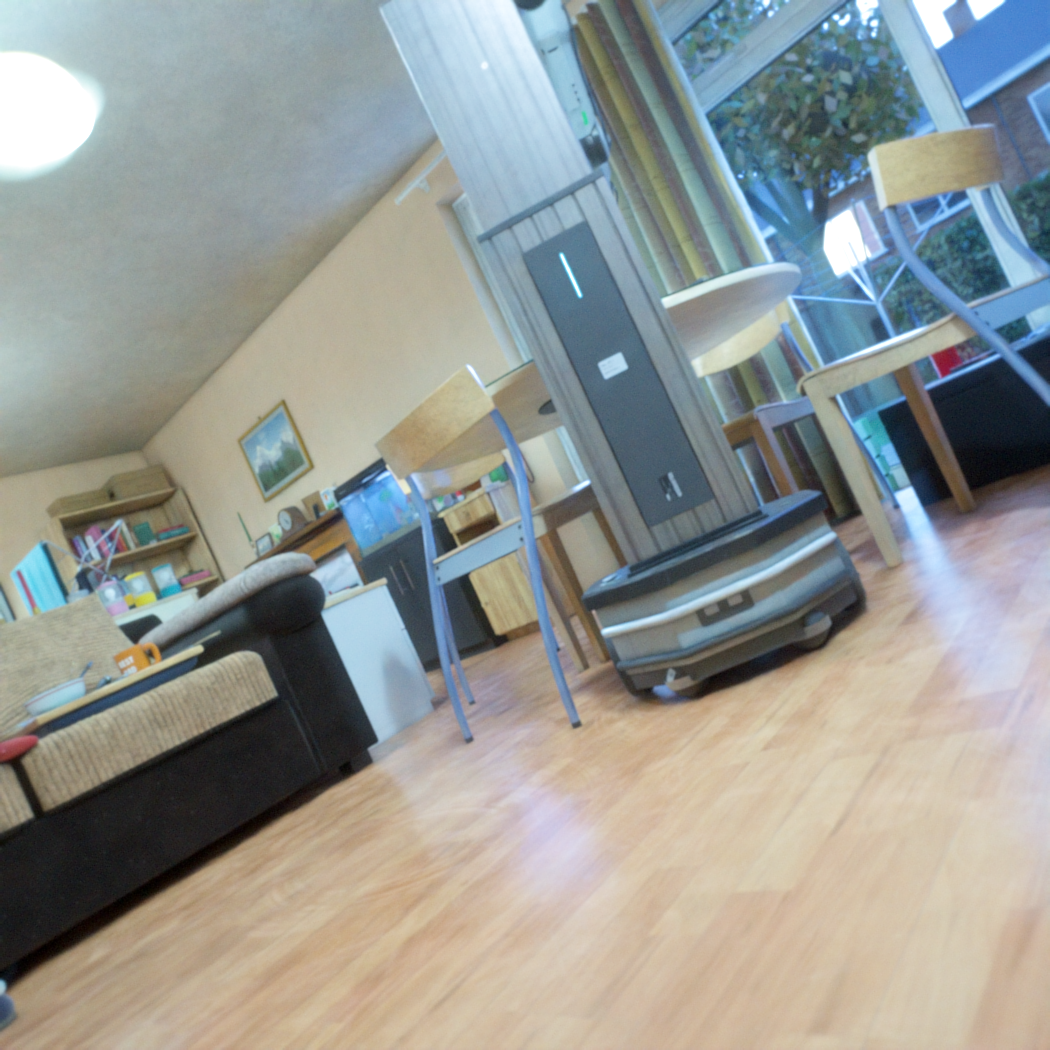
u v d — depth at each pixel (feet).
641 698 5.767
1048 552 4.798
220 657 8.404
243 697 7.382
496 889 3.565
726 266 10.012
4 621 9.286
